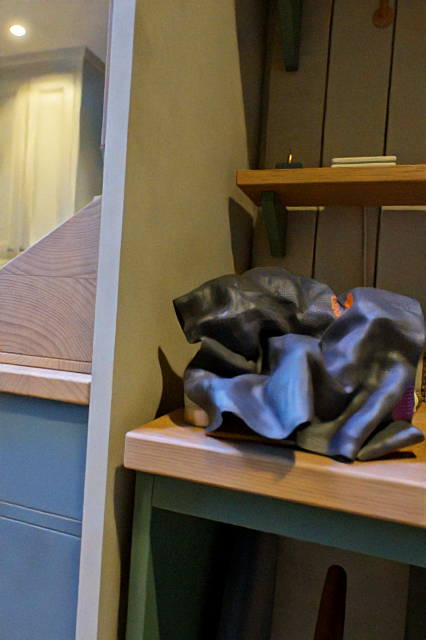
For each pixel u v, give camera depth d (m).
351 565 0.747
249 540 0.593
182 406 0.559
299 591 0.774
